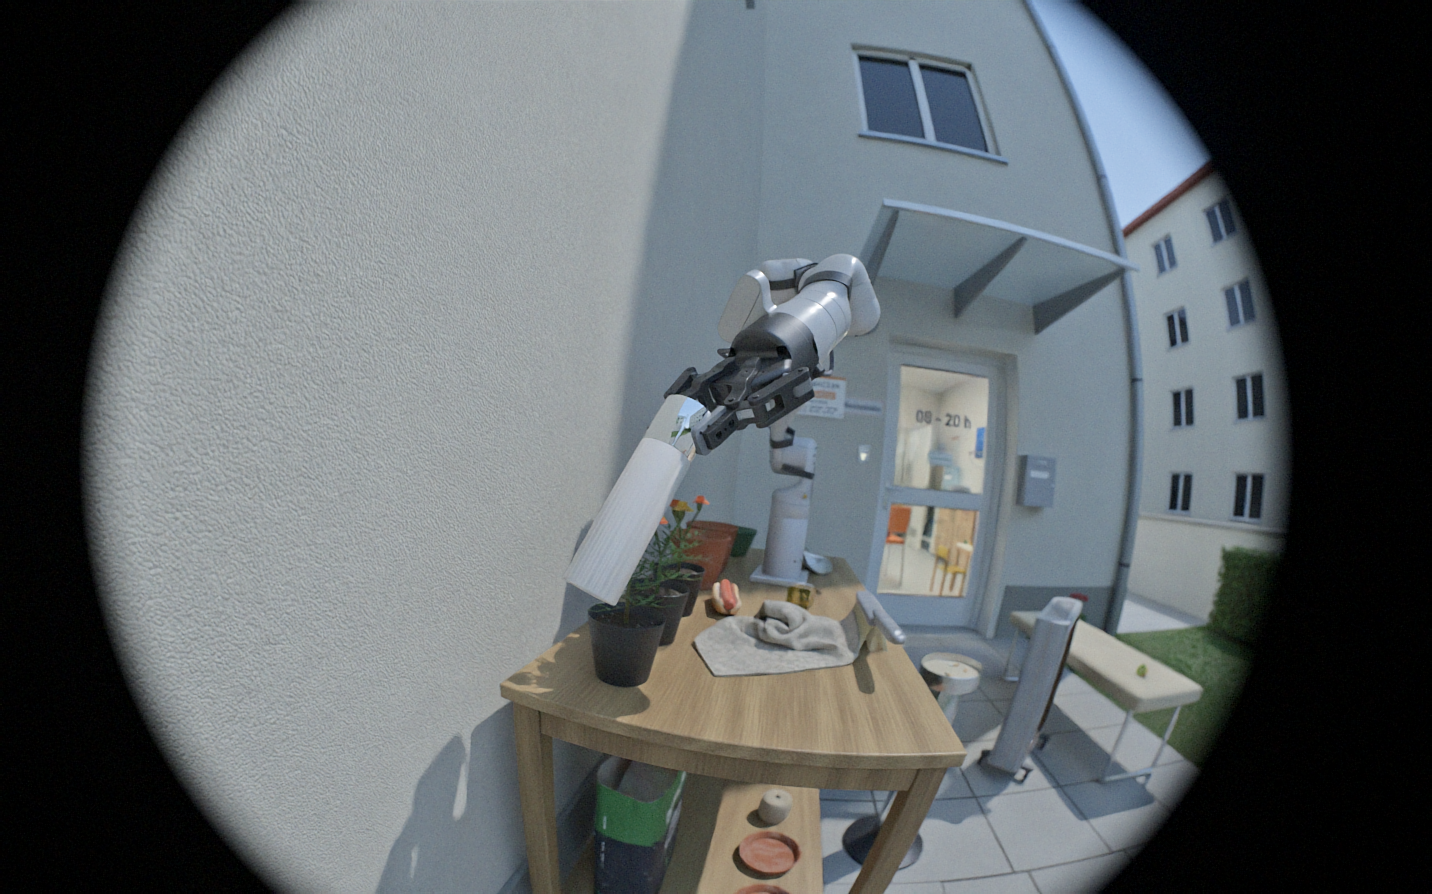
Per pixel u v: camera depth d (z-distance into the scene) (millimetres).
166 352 118
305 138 162
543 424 552
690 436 325
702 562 894
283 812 159
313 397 227
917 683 494
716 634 635
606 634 459
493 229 387
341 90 170
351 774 233
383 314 278
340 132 186
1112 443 2448
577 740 415
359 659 267
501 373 450
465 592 414
